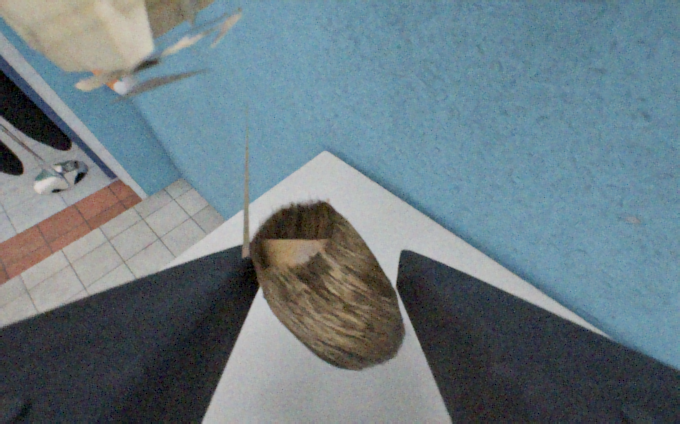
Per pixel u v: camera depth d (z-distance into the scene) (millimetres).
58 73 883
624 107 130
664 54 112
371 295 93
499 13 140
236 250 92
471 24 151
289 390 183
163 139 1090
